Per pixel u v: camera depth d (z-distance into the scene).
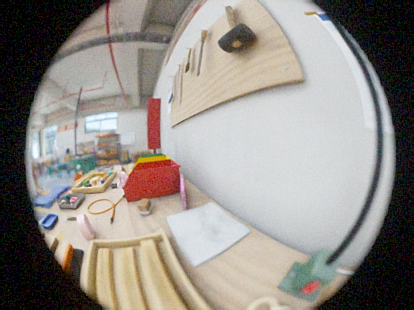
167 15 0.673
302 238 0.125
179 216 0.272
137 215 0.250
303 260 0.080
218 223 0.247
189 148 0.572
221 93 0.290
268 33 0.107
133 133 4.915
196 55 0.391
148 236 0.159
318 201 0.114
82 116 2.693
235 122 0.281
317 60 0.066
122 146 4.637
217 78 0.293
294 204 0.158
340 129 0.076
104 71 1.632
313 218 0.116
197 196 0.404
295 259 0.093
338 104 0.068
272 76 0.152
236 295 0.058
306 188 0.139
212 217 0.273
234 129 0.288
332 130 0.090
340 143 0.080
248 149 0.256
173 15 0.716
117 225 0.182
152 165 0.481
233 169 0.308
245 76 0.207
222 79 0.275
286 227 0.166
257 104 0.214
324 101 0.091
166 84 1.118
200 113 0.437
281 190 0.186
